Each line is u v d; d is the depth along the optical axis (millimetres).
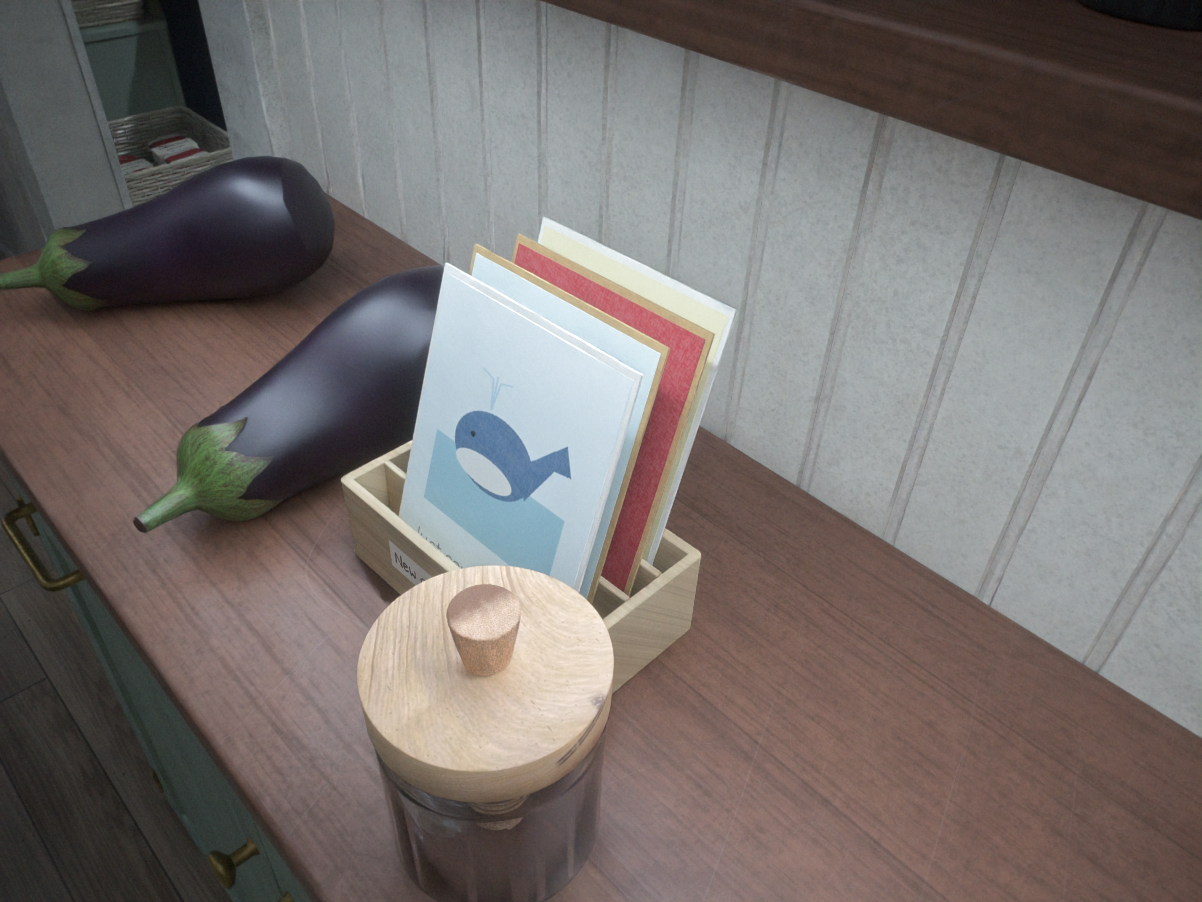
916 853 428
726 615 534
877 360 534
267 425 548
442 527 504
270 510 587
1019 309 458
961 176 451
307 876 412
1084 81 159
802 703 490
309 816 432
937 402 518
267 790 441
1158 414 430
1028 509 504
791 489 620
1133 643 490
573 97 625
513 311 439
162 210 719
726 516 598
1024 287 452
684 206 593
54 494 592
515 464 457
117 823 1366
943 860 426
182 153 2216
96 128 1811
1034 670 512
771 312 578
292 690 485
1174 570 457
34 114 1727
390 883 409
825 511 605
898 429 544
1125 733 482
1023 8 189
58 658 1587
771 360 595
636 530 474
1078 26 180
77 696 1530
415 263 839
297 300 783
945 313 489
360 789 443
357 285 806
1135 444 444
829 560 571
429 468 502
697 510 601
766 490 619
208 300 778
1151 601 473
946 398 511
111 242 716
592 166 641
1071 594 505
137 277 725
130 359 709
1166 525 452
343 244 862
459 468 486
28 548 694
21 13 1638
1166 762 470
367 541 535
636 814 438
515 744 332
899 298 506
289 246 719
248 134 992
